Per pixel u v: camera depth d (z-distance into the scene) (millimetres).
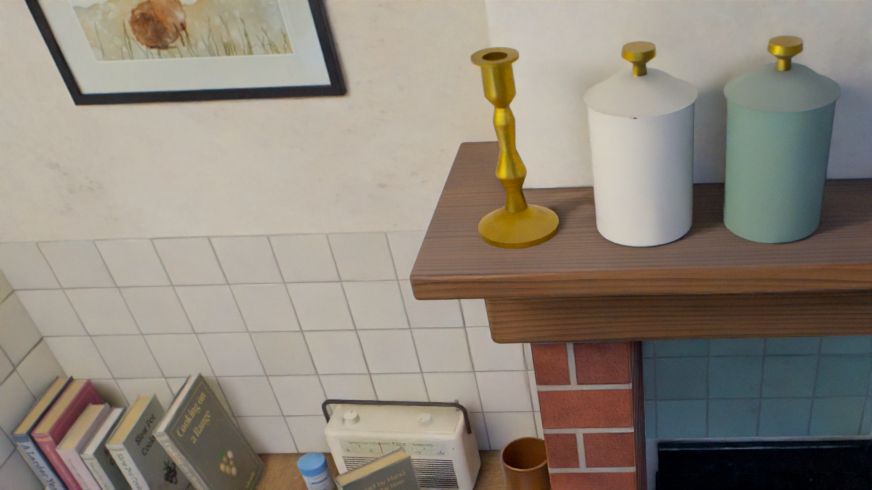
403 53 1288
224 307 1601
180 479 1736
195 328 1636
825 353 1638
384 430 1656
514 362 1672
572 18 845
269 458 1850
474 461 1743
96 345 1670
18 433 1549
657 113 772
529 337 1038
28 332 1621
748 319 1012
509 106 818
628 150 796
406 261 1524
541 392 1148
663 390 1710
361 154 1398
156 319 1624
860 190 933
